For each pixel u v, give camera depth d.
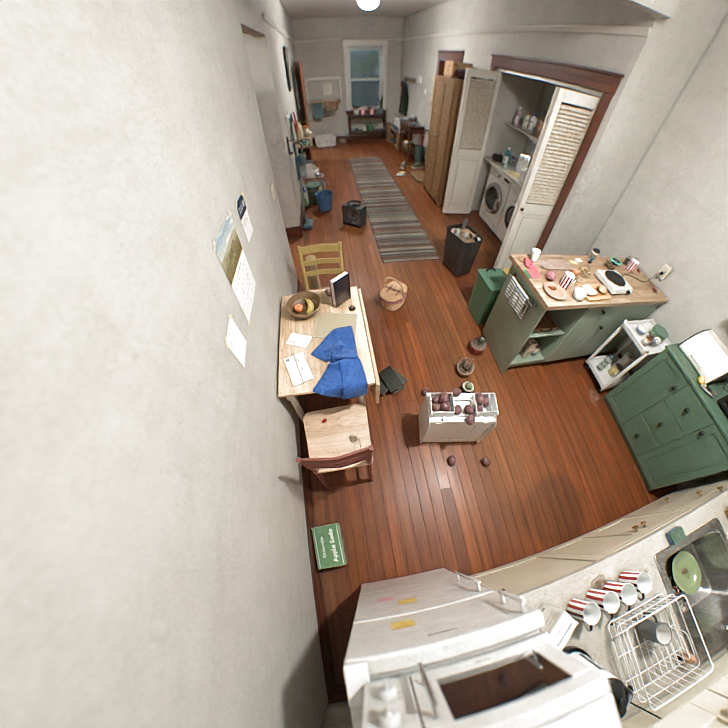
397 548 1.694
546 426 2.146
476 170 3.398
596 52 1.285
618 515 1.712
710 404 1.285
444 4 2.748
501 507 1.819
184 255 0.650
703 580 0.874
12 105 0.187
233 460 0.826
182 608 0.412
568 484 1.877
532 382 2.376
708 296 1.435
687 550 0.961
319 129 6.088
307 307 1.820
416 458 2.032
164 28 0.452
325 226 3.747
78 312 0.317
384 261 3.263
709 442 1.287
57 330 0.280
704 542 0.915
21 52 0.181
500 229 3.530
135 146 0.422
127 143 0.398
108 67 0.317
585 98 1.420
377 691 0.443
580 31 1.311
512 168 3.124
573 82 1.542
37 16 0.186
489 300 2.414
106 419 0.356
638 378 1.841
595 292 1.696
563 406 2.241
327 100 5.260
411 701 0.392
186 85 0.592
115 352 0.394
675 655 0.636
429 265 3.240
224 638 0.504
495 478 1.935
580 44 1.364
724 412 1.250
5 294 0.209
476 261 3.317
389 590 1.240
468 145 3.088
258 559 0.828
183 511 0.512
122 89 0.360
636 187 1.787
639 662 0.646
